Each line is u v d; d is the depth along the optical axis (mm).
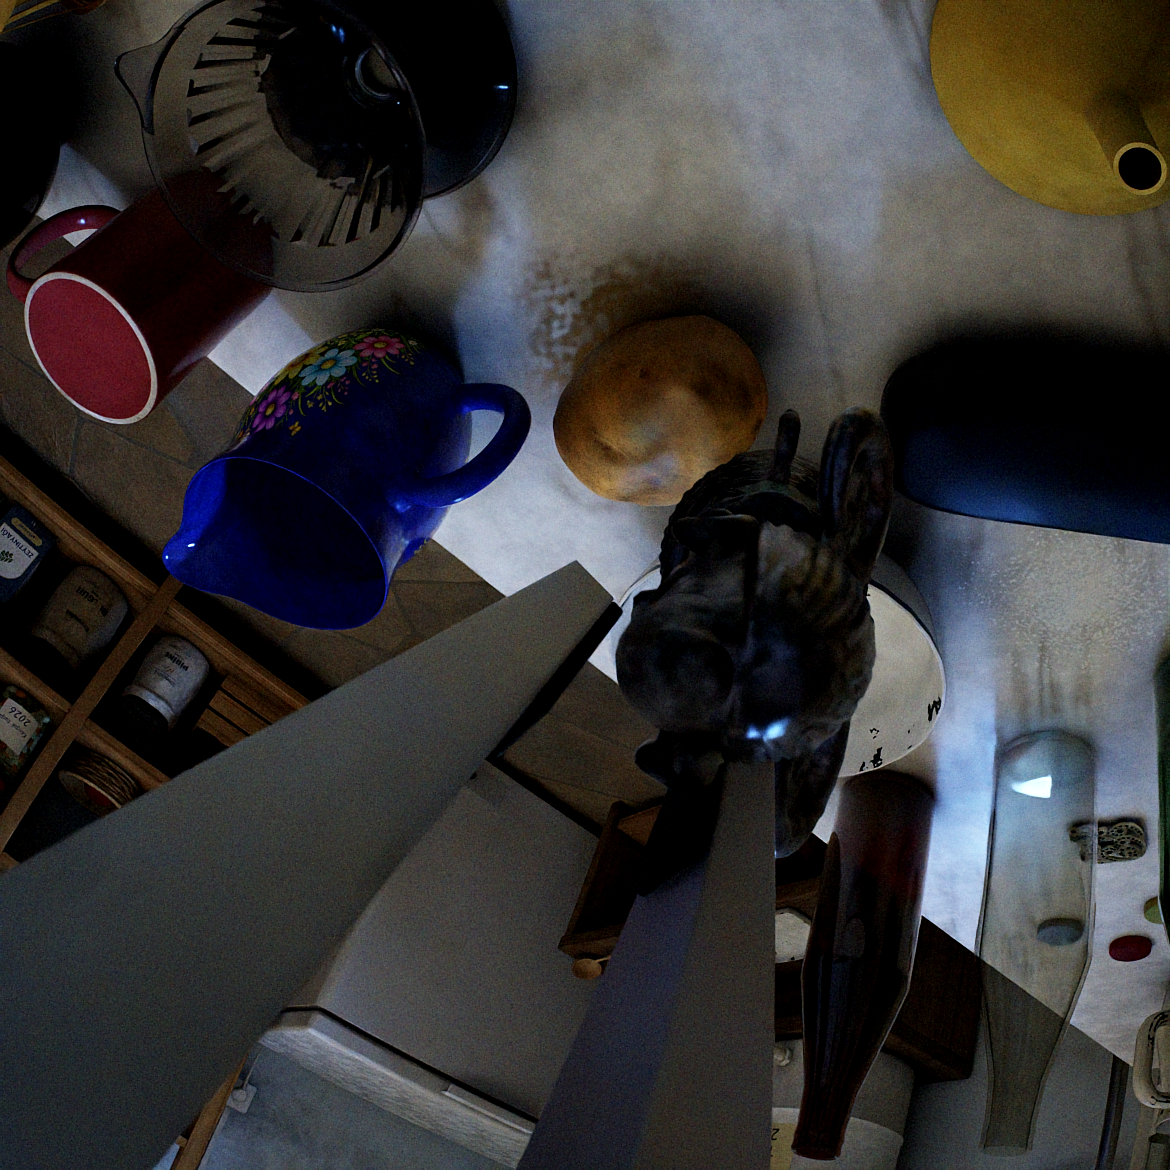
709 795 99
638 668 69
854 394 393
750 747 74
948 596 454
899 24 280
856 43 290
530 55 328
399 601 2114
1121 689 459
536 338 422
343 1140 2304
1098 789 518
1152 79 222
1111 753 494
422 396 395
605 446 361
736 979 74
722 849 89
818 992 1819
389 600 2121
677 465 364
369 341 402
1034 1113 1476
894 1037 1565
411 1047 1956
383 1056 1904
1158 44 221
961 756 534
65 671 2213
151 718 2310
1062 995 713
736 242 361
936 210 325
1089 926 625
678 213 359
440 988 2062
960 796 560
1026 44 239
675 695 68
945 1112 1637
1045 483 336
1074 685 468
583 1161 54
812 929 1718
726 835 92
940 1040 1630
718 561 83
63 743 1917
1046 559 418
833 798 600
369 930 2020
